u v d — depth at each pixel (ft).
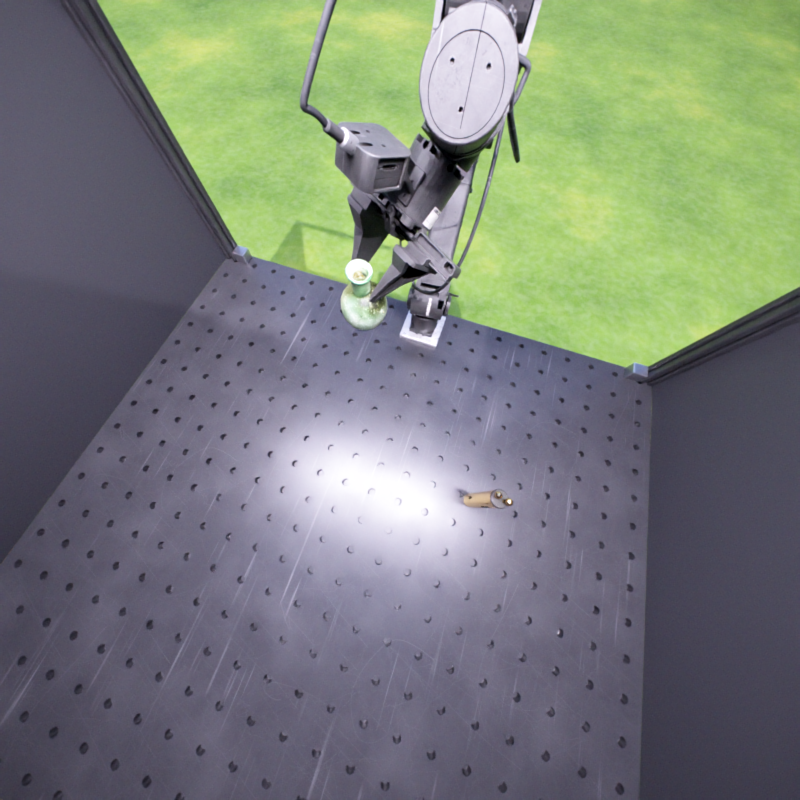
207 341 2.063
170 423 1.847
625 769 1.315
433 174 0.834
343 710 1.370
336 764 1.304
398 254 0.923
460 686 1.409
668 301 5.718
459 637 1.478
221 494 1.701
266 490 1.713
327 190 6.679
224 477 1.735
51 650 1.430
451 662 1.441
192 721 1.346
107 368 1.748
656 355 5.276
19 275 1.279
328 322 2.138
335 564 1.584
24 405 1.437
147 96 1.431
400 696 1.391
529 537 1.649
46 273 1.359
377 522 1.662
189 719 1.349
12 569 1.548
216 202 6.475
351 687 1.400
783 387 1.261
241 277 2.272
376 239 1.107
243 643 1.453
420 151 0.819
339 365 2.014
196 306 2.167
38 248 1.308
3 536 1.526
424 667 1.432
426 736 1.342
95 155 1.390
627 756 1.330
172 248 1.891
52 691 1.375
